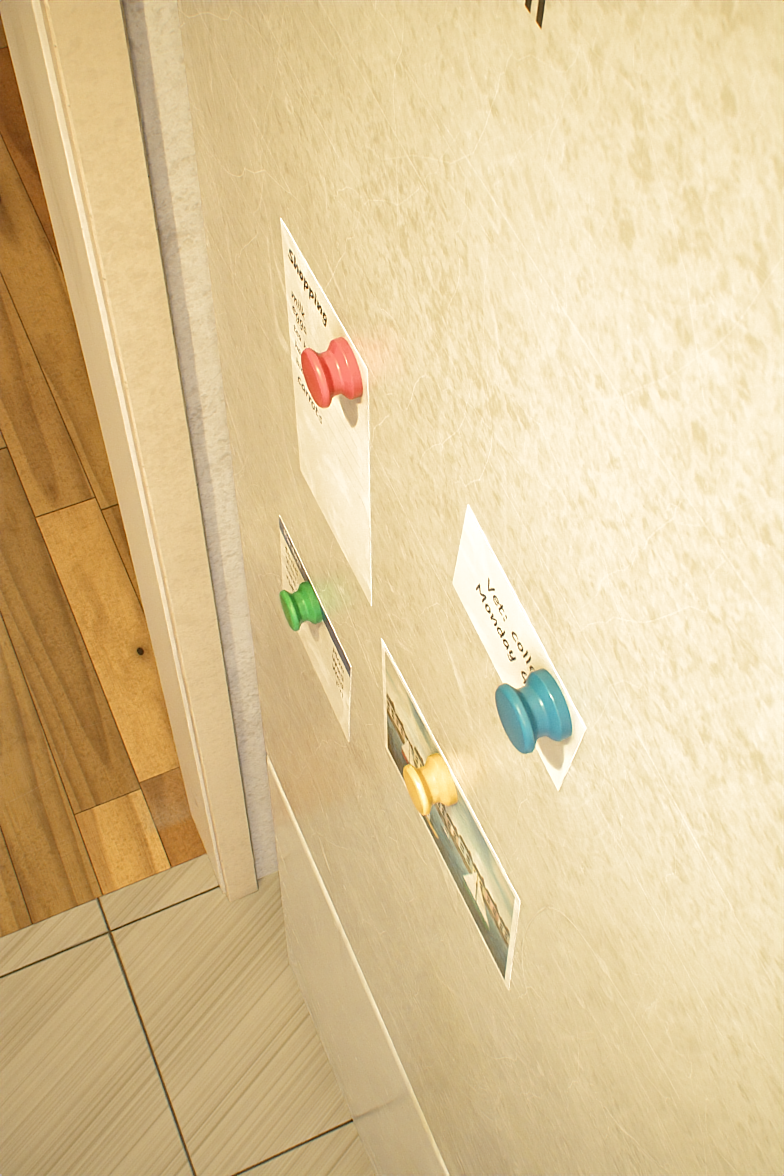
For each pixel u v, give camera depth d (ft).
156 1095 6.097
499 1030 2.641
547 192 1.252
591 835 1.751
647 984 1.750
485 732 2.034
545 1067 2.401
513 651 1.780
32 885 6.516
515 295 1.394
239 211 2.327
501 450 1.578
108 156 2.922
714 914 1.470
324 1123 6.058
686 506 1.210
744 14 0.909
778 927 1.335
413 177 1.543
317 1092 6.116
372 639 2.505
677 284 1.098
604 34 1.074
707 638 1.261
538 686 1.675
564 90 1.161
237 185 2.279
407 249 1.639
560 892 1.961
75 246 3.315
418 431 1.837
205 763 5.279
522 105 1.240
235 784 5.529
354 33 1.561
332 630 2.801
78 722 6.903
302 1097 6.105
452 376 1.644
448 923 2.739
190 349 3.549
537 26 1.167
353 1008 4.601
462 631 1.965
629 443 1.271
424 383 1.748
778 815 1.253
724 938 1.468
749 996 1.460
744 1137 1.620
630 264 1.156
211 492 4.054
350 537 2.385
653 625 1.359
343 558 2.497
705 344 1.089
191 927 6.439
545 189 1.254
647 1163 2.025
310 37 1.701
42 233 8.378
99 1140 6.009
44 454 7.641
